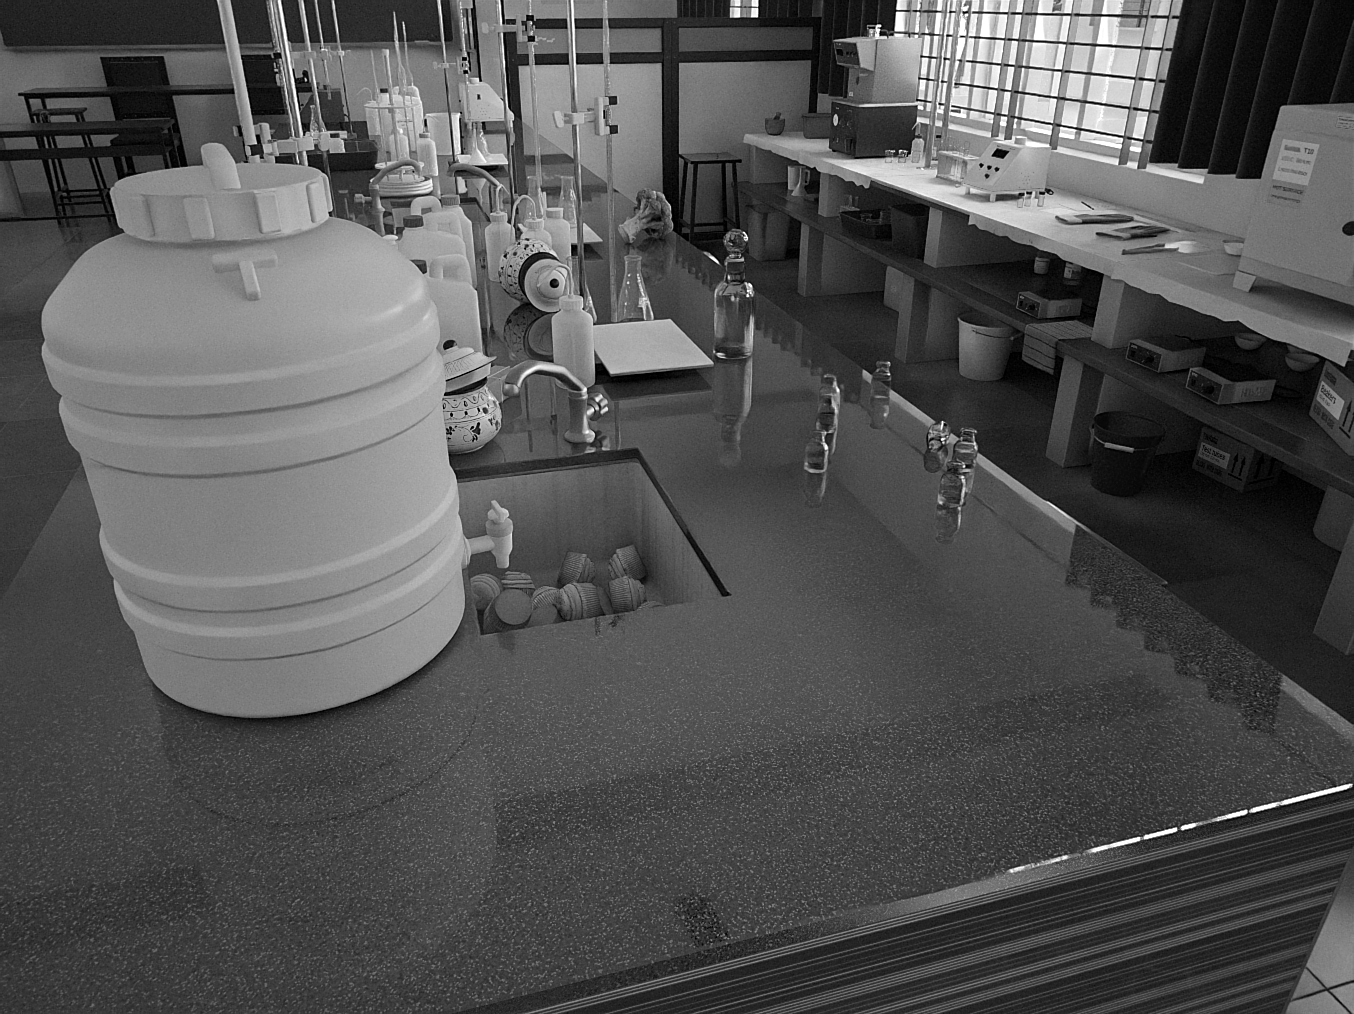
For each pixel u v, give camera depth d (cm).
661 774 92.2
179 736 97.0
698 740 96.4
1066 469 363.3
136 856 83.4
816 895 79.8
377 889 80.3
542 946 75.5
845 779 91.6
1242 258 299.1
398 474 95.4
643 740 96.4
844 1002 85.7
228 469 85.2
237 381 82.1
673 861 82.9
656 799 89.3
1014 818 87.2
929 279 433.4
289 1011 70.7
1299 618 276.1
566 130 643.4
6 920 77.7
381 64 915.2
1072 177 452.3
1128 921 92.7
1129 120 415.1
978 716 99.6
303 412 86.0
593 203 347.9
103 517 93.5
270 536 89.4
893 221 475.3
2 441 387.0
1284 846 94.5
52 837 85.3
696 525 135.7
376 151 413.7
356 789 90.5
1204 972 101.0
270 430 85.3
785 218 639.0
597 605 143.9
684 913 78.2
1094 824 86.6
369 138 509.1
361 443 90.0
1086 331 363.3
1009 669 106.6
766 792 90.1
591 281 252.3
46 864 82.7
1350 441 264.1
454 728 98.0
